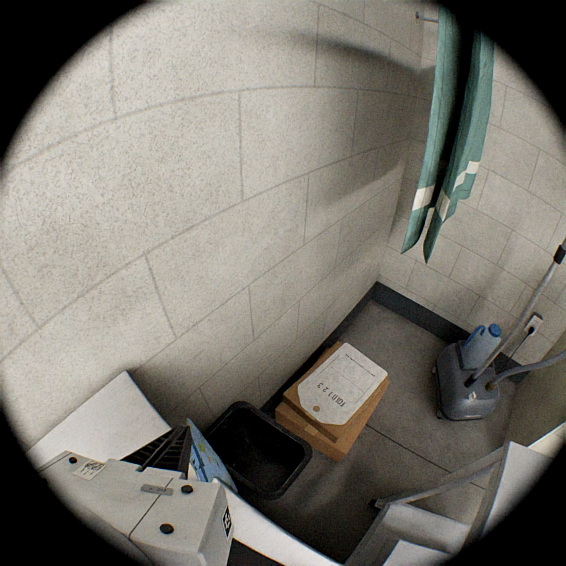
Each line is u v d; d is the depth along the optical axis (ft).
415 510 2.247
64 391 1.066
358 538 2.505
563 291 2.809
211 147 1.263
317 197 2.293
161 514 0.273
